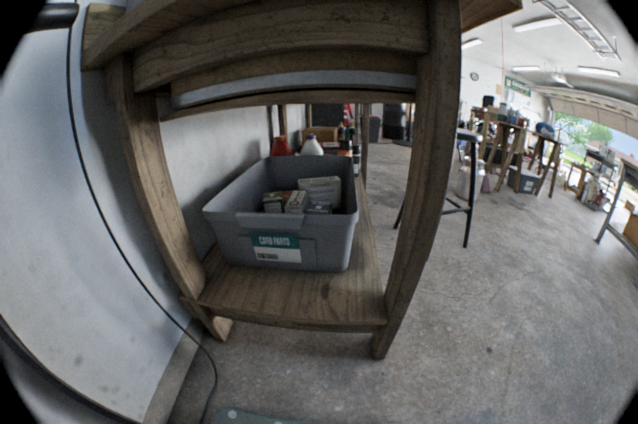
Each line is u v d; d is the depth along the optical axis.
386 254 1.036
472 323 0.640
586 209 1.490
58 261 0.162
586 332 0.382
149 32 0.165
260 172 0.928
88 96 0.185
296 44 0.217
